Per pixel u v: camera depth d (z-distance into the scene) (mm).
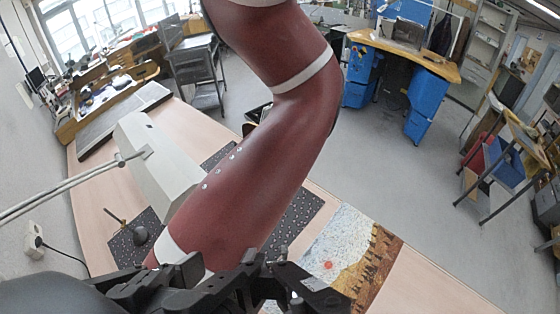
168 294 69
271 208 193
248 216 183
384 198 1440
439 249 1071
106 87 1462
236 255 179
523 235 811
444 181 1453
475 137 1439
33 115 720
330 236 575
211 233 174
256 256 131
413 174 1554
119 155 486
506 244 856
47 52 1353
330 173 1651
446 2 1512
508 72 2192
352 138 1903
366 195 1479
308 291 62
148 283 67
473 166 1342
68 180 319
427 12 1528
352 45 1657
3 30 392
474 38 1501
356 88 1981
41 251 328
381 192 1480
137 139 592
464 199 1160
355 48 1623
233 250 177
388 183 1527
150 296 65
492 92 2877
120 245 579
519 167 716
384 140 1860
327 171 1667
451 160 1604
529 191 1072
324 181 1605
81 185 775
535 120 1375
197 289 63
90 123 1081
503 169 777
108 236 601
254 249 137
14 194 344
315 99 213
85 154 881
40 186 550
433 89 1301
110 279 76
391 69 1877
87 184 777
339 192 1525
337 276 492
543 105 1129
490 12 1032
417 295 400
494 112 1208
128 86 1260
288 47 190
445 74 1109
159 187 463
